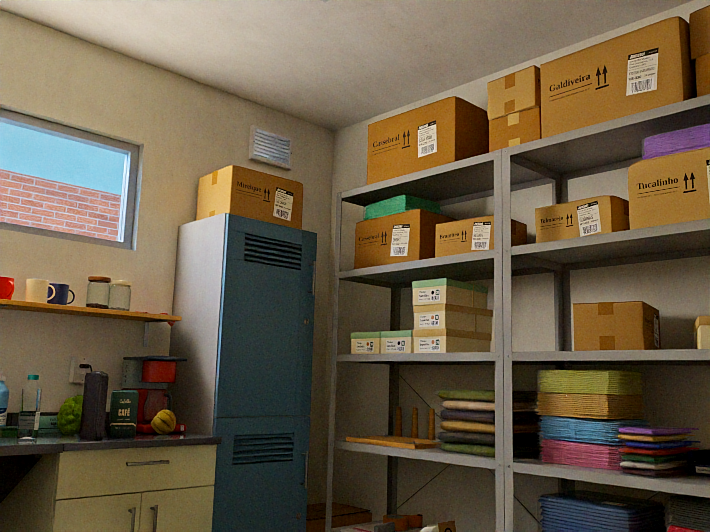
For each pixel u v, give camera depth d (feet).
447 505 9.908
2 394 8.170
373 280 10.868
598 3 8.403
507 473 7.700
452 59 9.957
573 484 8.554
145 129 10.229
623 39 7.485
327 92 11.217
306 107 11.857
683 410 7.732
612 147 8.179
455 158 9.050
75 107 9.517
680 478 6.667
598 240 7.290
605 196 7.675
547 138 7.921
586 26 8.944
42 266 8.995
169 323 9.893
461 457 8.194
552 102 8.054
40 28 9.289
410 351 9.307
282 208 10.417
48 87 9.284
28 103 9.079
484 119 9.632
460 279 10.265
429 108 9.481
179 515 8.154
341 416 11.764
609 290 8.560
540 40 9.339
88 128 9.644
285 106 11.840
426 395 10.465
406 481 10.524
